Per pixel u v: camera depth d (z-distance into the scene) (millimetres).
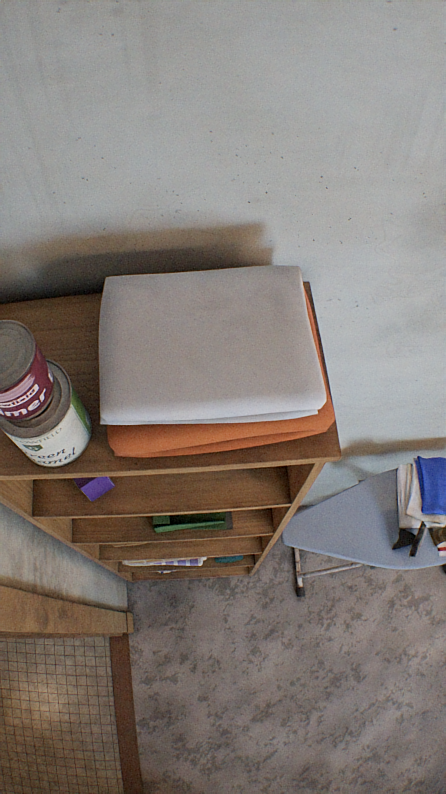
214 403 625
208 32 446
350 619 2231
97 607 1581
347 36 450
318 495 2304
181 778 1892
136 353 651
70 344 794
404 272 869
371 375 1239
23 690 2050
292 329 672
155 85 509
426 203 708
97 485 962
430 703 2028
